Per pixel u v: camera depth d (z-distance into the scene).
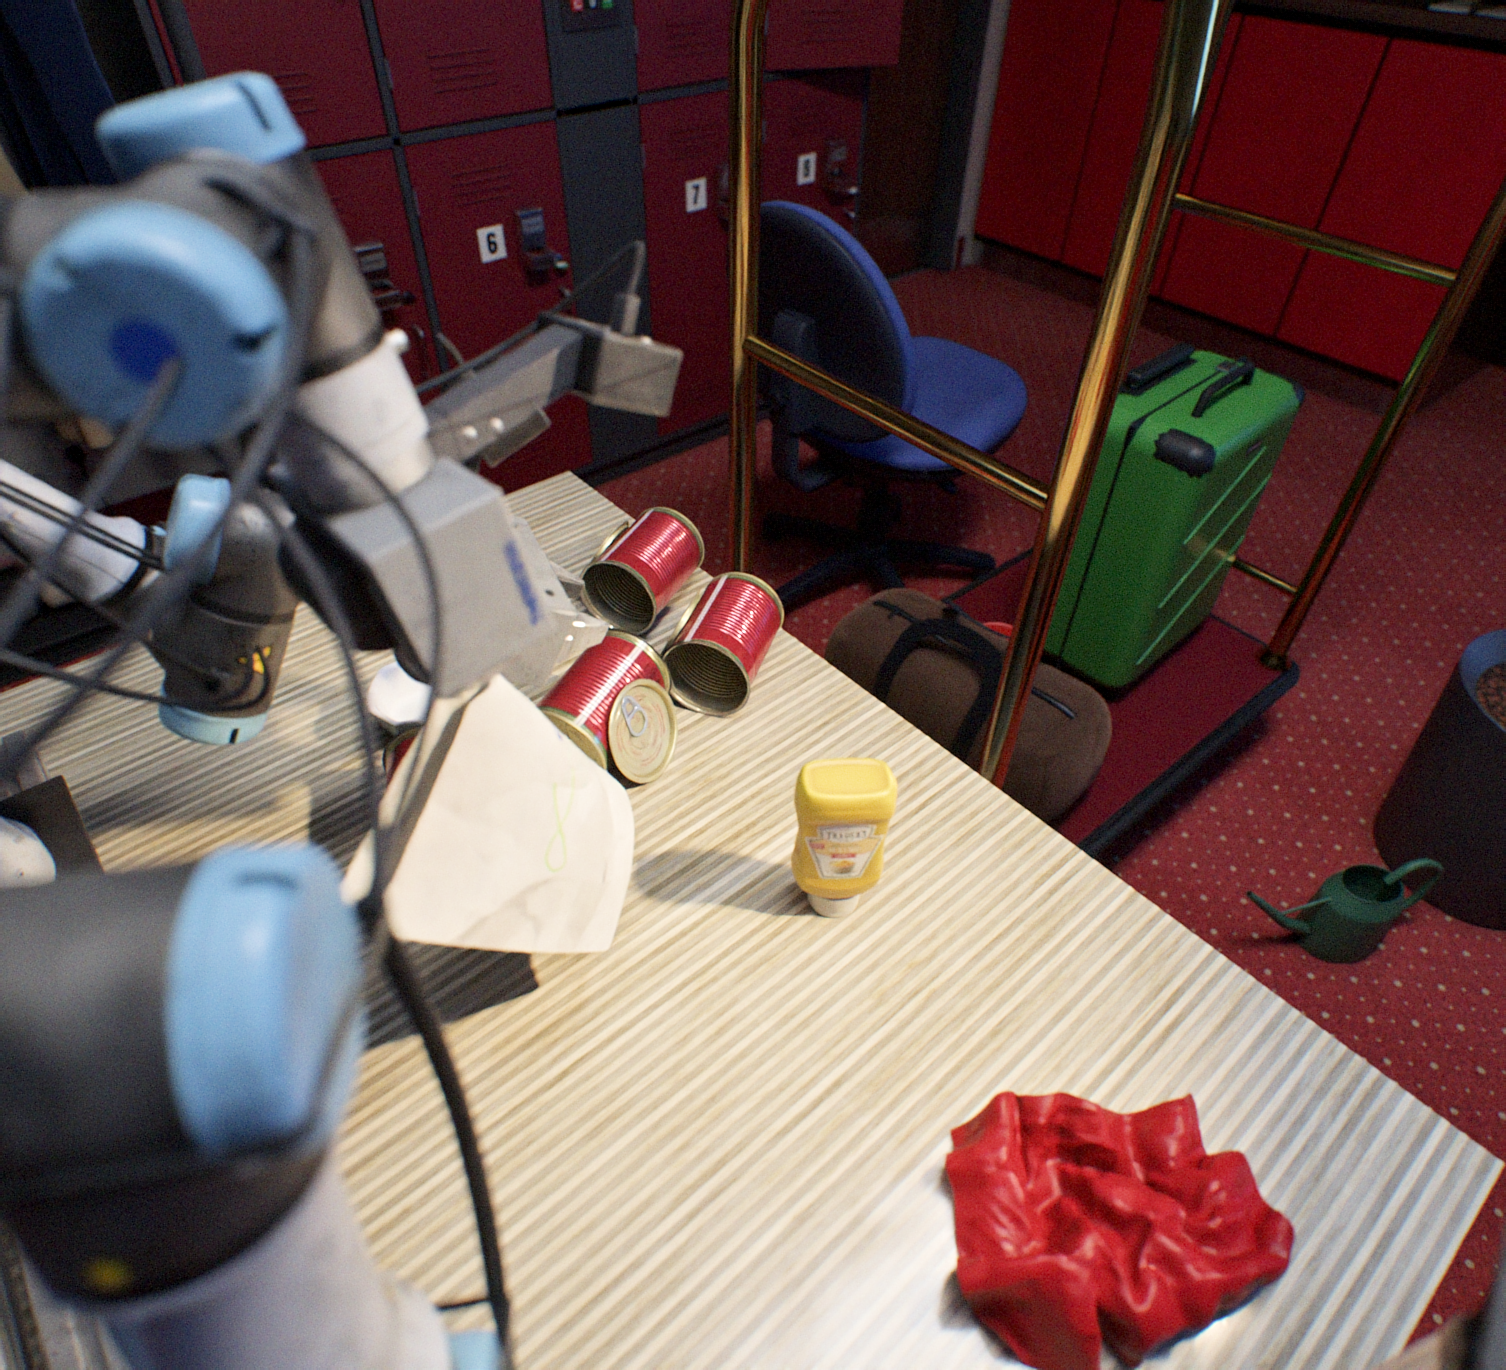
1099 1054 0.677
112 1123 0.200
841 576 2.356
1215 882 1.801
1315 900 1.656
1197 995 0.712
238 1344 0.249
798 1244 0.587
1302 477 2.876
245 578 0.567
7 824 0.698
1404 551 2.599
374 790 0.283
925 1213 0.600
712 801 0.842
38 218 0.269
